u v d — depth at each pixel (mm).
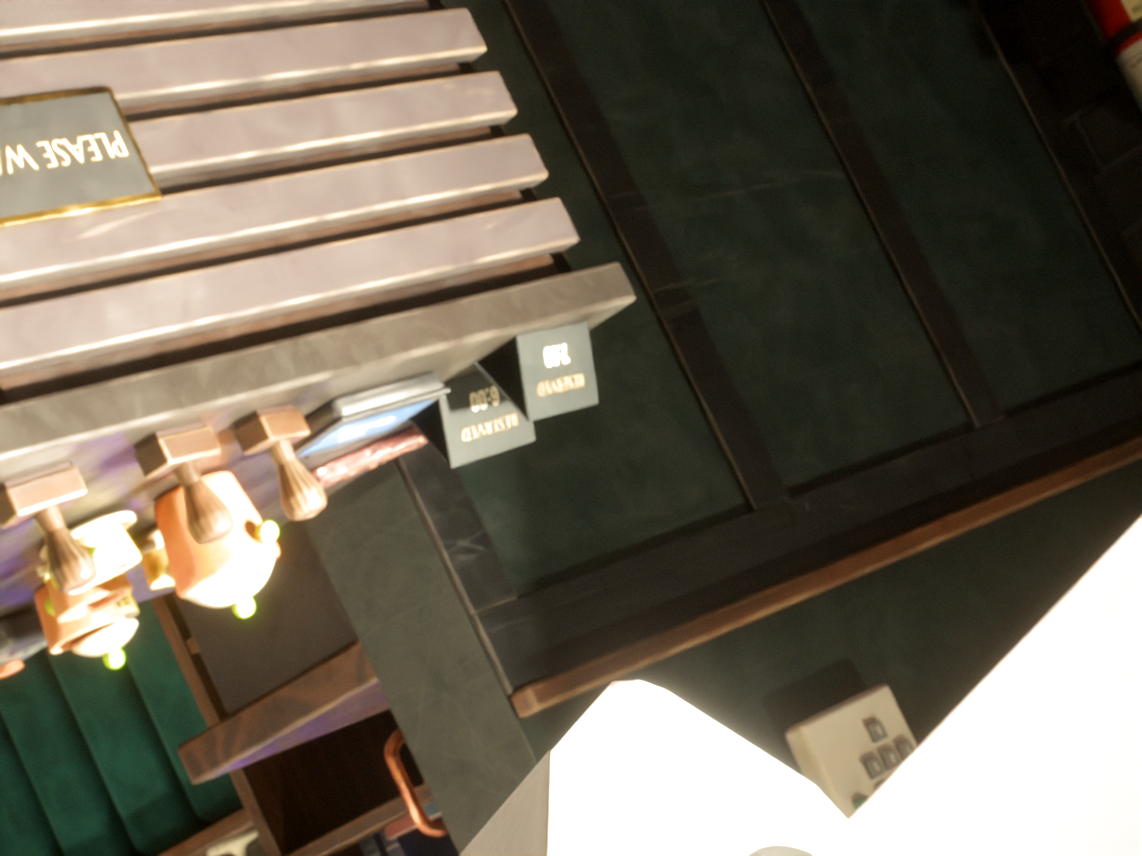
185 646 4014
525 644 2421
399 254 1994
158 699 4386
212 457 1955
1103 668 91
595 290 2108
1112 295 3368
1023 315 3212
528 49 2781
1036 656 96
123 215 1828
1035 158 3380
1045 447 3113
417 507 2411
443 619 2415
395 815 3838
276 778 4026
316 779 4076
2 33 1824
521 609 2436
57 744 4538
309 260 1929
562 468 2561
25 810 4614
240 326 1885
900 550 2819
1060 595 3025
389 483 2424
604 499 2583
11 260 1748
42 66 1835
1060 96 3446
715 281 2839
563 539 2522
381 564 2445
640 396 2681
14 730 4593
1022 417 3107
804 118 3075
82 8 1882
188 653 4013
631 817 146
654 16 2961
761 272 2900
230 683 2749
